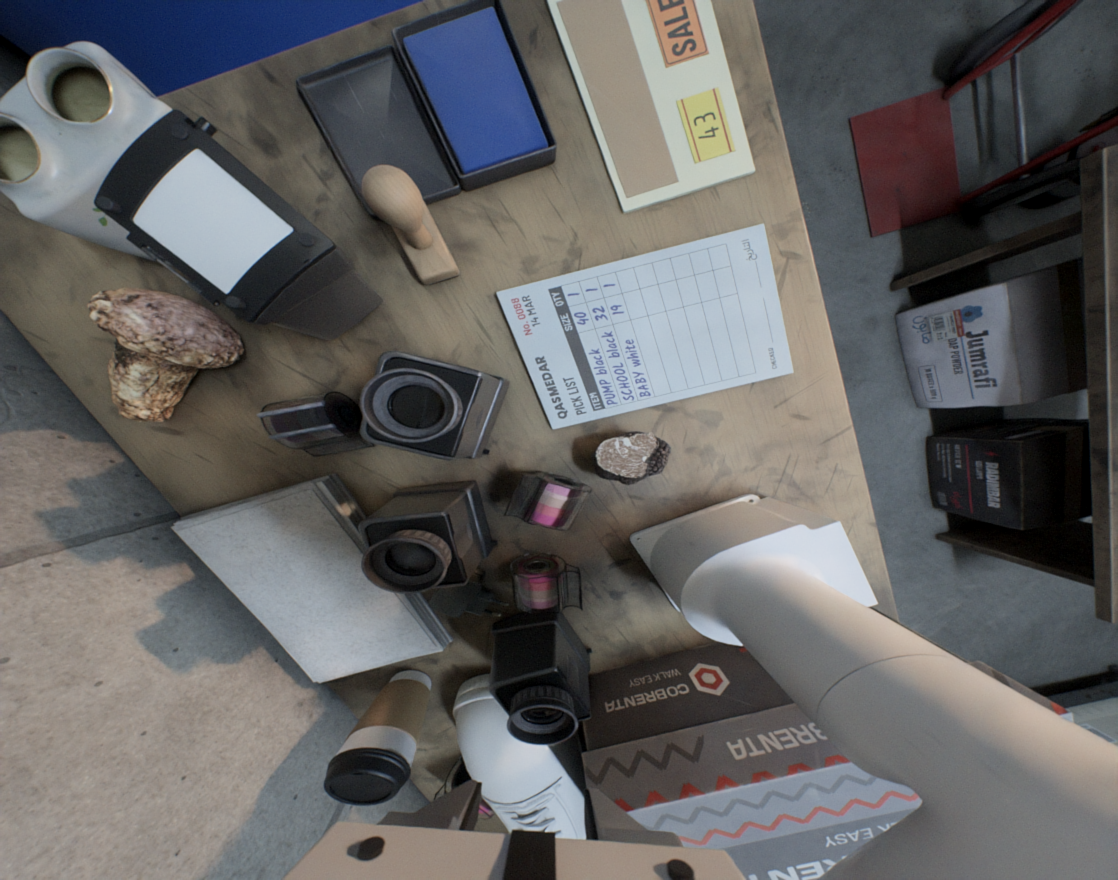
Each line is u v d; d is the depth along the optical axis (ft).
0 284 0.819
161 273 0.819
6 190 0.571
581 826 0.969
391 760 0.847
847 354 3.573
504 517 1.013
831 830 0.781
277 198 0.510
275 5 0.872
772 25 2.829
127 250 0.716
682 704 0.969
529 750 0.966
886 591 1.112
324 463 0.957
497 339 0.875
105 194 0.509
